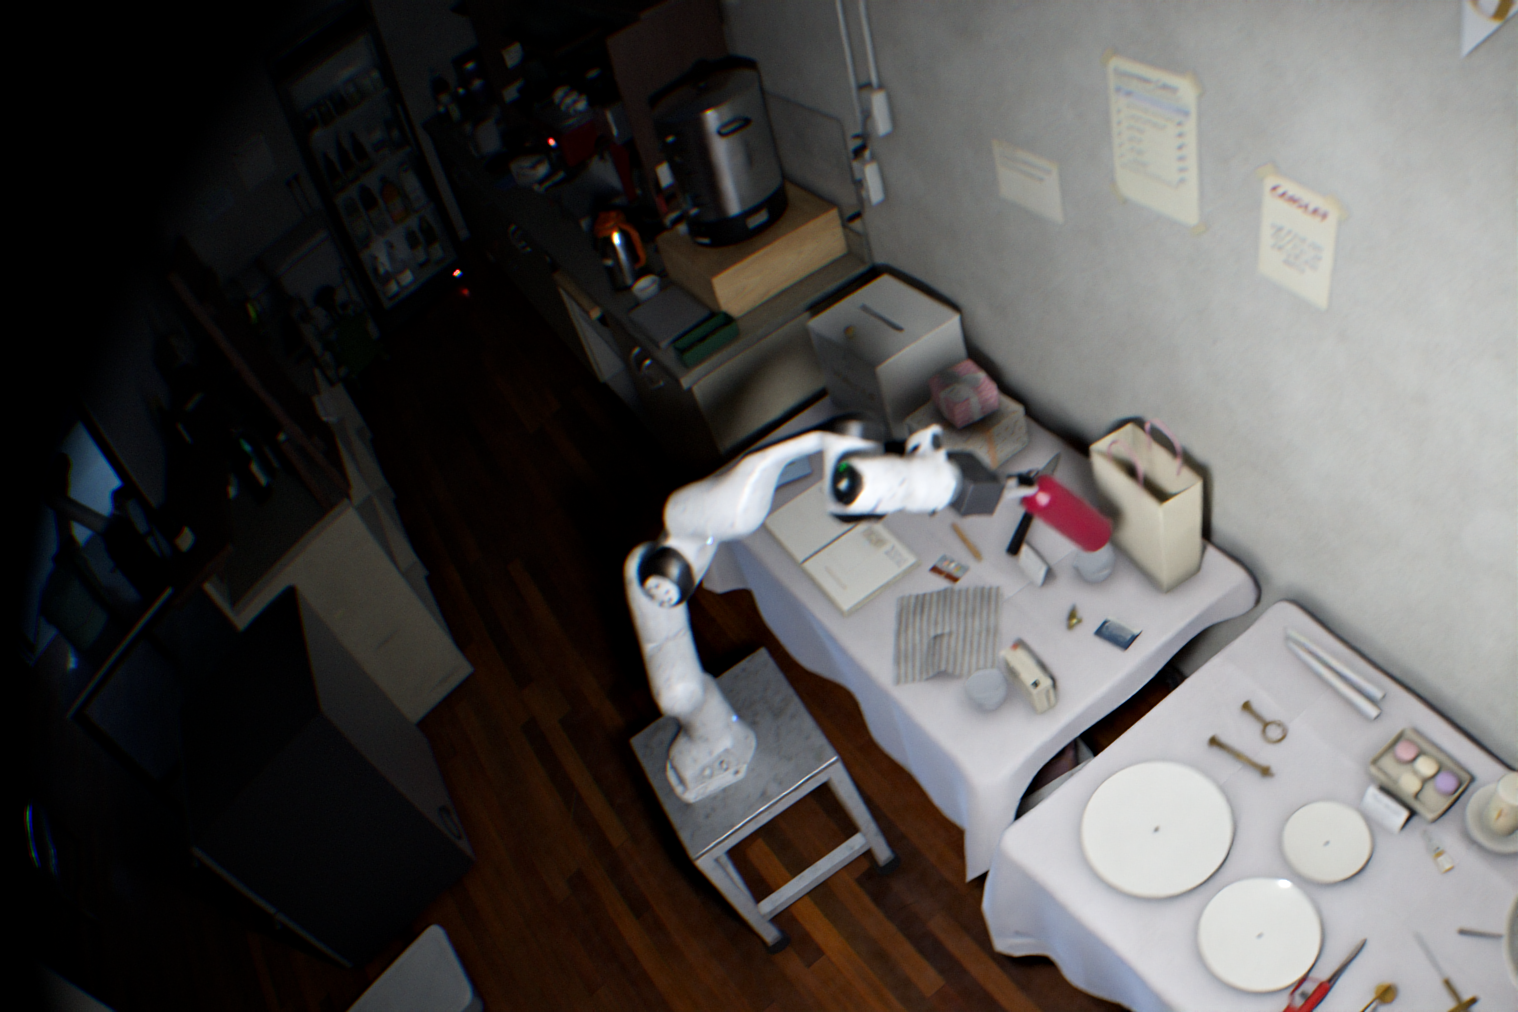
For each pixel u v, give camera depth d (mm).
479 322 4204
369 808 2287
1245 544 2329
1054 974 2638
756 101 2241
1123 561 2327
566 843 2792
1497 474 1645
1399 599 2057
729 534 1669
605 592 3261
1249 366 1910
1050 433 2534
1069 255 2059
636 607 1813
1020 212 2069
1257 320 1805
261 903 2085
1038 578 2287
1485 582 1839
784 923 2690
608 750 2951
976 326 2534
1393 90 1260
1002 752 2090
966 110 1936
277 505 2352
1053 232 2040
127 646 2247
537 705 3034
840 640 2230
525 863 2755
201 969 2483
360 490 2880
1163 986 1859
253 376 1847
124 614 2281
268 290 3426
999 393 2440
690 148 2207
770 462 1637
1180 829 2004
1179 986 1859
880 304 2413
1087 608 2263
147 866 2666
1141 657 2202
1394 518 1908
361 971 2545
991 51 1747
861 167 2308
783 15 2119
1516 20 1052
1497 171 1246
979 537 2365
